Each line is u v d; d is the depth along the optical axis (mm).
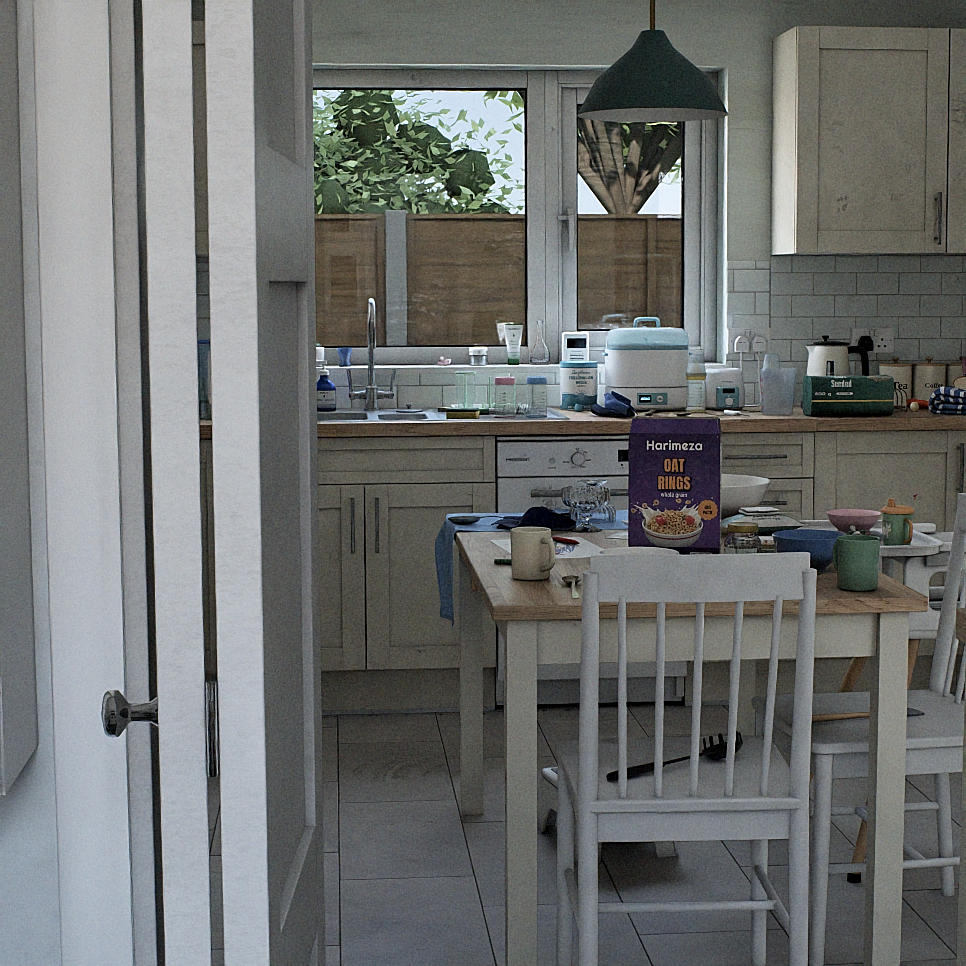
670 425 3684
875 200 5719
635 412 5536
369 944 3581
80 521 1596
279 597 1458
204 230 5546
